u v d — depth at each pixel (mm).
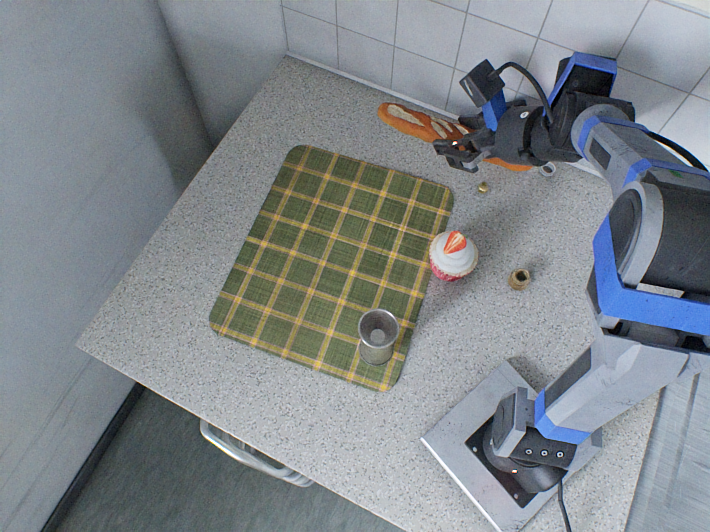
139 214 1230
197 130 1309
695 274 298
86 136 975
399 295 745
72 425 1323
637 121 714
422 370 703
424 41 773
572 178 828
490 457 622
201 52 1073
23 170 873
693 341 346
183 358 709
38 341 1080
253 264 765
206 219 798
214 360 708
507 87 772
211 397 688
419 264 764
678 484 645
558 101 573
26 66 798
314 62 923
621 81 675
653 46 615
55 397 1210
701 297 345
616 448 660
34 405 1150
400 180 824
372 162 840
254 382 696
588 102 523
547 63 705
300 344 716
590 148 467
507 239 783
